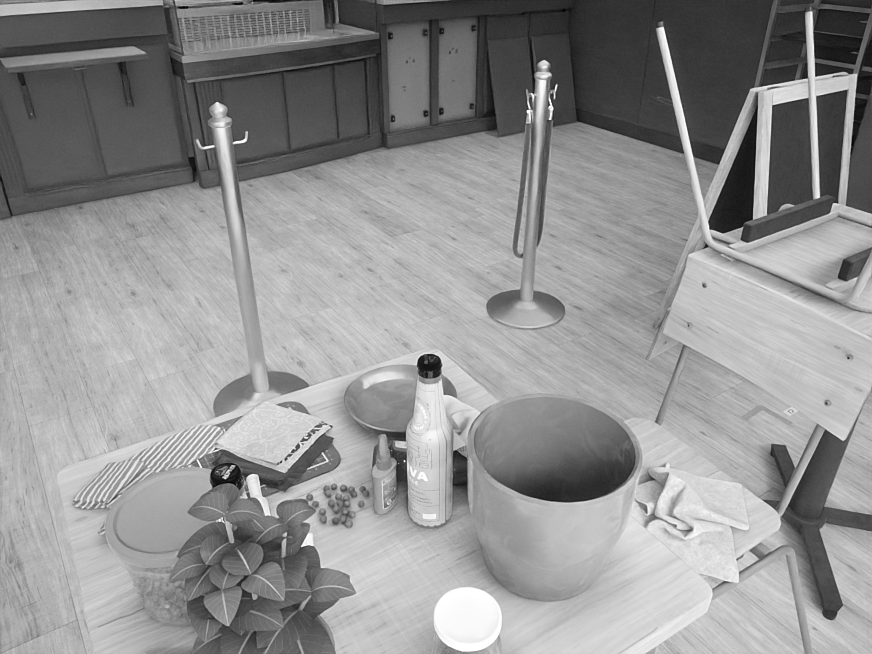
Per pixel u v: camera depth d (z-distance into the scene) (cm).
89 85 366.2
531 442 82.4
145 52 374.3
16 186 366.7
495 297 288.3
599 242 341.0
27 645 151.9
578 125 531.9
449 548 81.3
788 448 208.9
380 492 84.1
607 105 513.9
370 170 437.1
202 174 402.9
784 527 181.8
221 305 285.6
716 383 238.1
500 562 72.8
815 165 169.6
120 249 333.7
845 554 174.0
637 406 227.0
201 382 238.5
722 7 416.8
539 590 73.0
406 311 281.4
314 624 54.3
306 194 399.4
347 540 82.4
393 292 295.5
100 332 267.0
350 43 427.5
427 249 333.6
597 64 510.6
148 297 291.6
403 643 70.6
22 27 337.7
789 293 136.4
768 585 166.0
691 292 137.4
